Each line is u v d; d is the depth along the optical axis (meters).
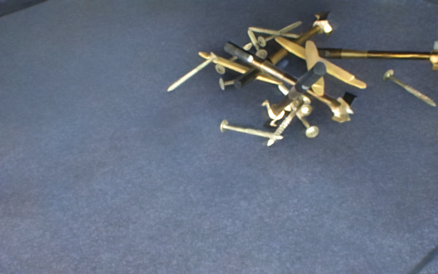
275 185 0.641
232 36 0.868
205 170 0.671
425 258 0.553
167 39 0.883
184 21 0.915
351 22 0.855
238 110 0.742
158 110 0.762
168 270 0.577
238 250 0.584
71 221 0.639
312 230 0.591
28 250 0.617
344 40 0.825
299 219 0.603
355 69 0.774
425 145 0.659
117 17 0.948
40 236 0.629
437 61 0.729
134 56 0.860
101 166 0.697
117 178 0.679
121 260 0.593
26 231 0.637
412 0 0.876
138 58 0.855
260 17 0.897
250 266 0.568
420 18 0.840
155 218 0.627
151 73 0.824
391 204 0.604
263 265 0.567
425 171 0.631
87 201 0.658
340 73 0.754
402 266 0.550
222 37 0.869
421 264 0.549
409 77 0.748
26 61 0.883
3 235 0.637
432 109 0.700
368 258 0.560
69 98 0.804
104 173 0.688
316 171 0.649
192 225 0.614
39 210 0.657
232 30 0.880
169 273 0.574
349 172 0.642
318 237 0.584
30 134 0.757
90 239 0.618
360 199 0.613
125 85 0.811
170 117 0.748
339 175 0.641
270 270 0.562
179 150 0.701
